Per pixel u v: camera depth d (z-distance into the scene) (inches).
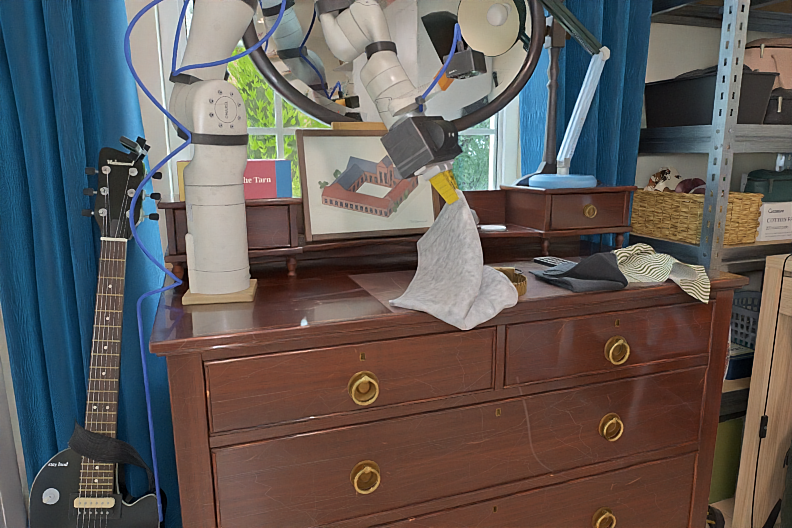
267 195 40.16
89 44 43.71
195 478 30.71
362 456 33.90
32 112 42.38
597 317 37.81
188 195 34.51
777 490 59.53
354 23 35.08
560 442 38.82
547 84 52.70
